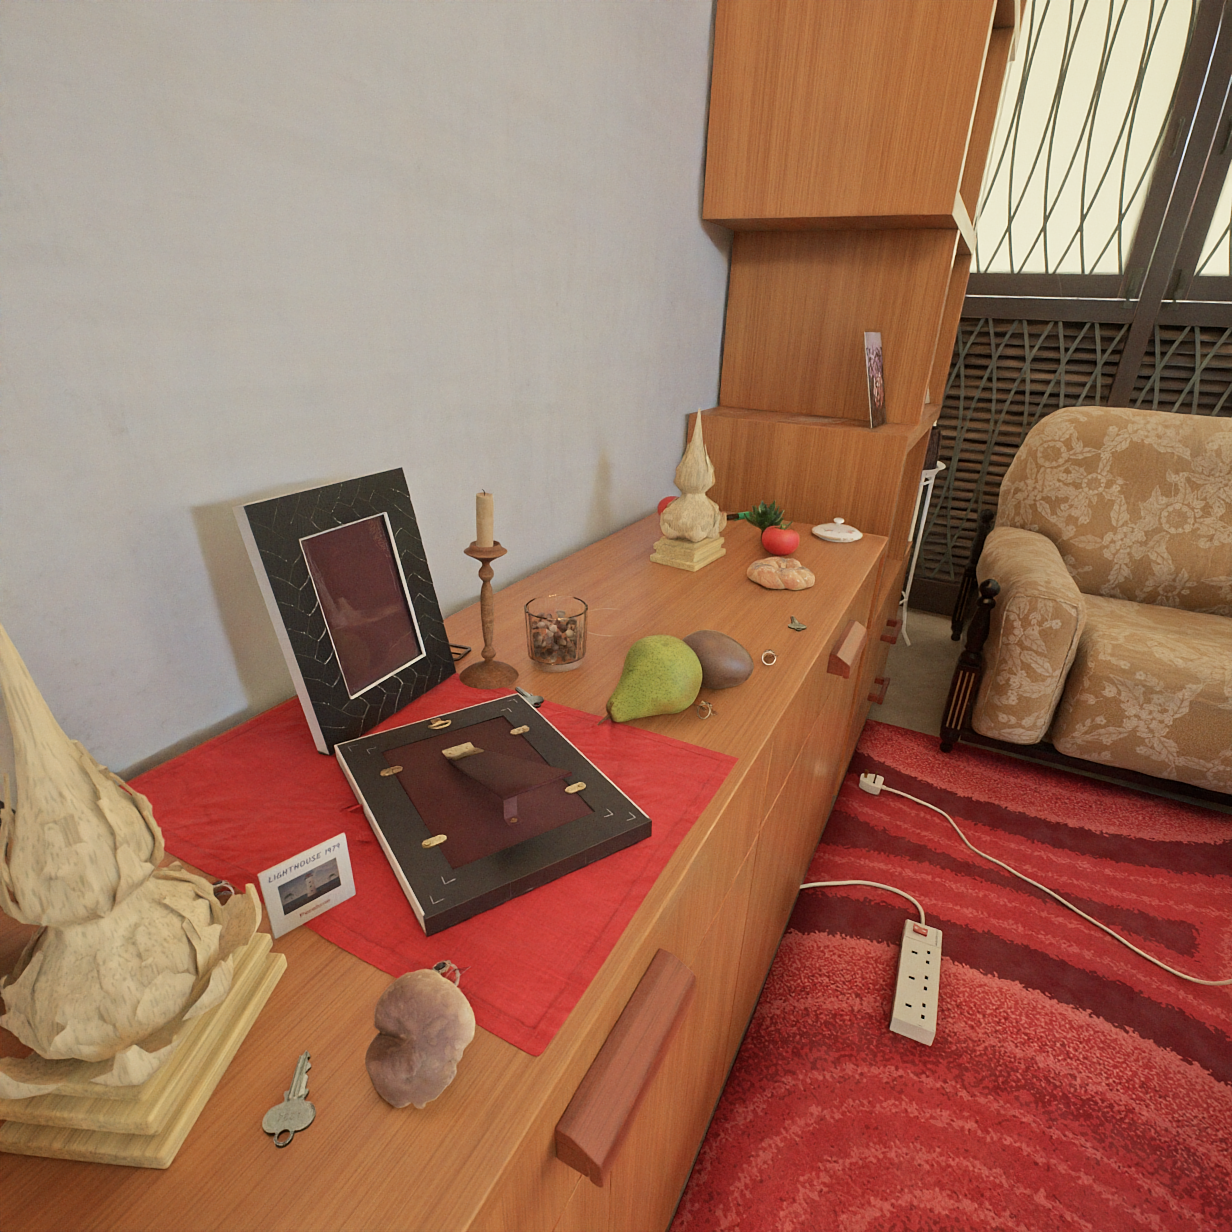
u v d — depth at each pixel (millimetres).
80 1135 296
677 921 510
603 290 1037
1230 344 2046
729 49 1138
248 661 640
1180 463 1895
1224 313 1988
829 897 1326
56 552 482
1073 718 1577
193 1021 320
